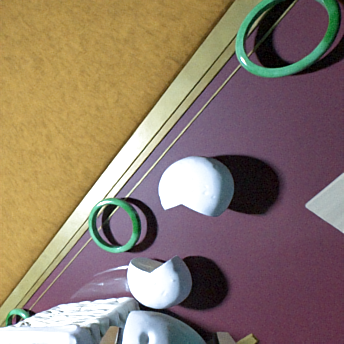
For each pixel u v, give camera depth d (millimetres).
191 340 174
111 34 557
